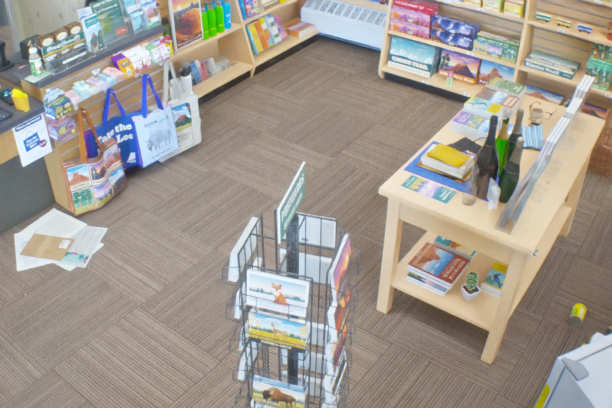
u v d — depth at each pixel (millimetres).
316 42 6211
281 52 5801
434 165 2857
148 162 4321
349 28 5907
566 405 1779
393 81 5391
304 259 1758
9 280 3608
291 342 1578
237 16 5417
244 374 1832
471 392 2687
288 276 1629
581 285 3156
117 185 4216
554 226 3286
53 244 3865
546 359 2773
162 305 3376
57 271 3658
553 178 2733
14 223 4043
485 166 2566
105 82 3891
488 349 2778
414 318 3134
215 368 2982
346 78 5501
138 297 3440
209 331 3194
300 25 6120
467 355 2879
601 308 2987
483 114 3146
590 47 4294
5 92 3785
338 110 5032
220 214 4022
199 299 3397
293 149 4599
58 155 3899
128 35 4092
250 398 1952
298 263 1608
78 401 2844
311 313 1525
